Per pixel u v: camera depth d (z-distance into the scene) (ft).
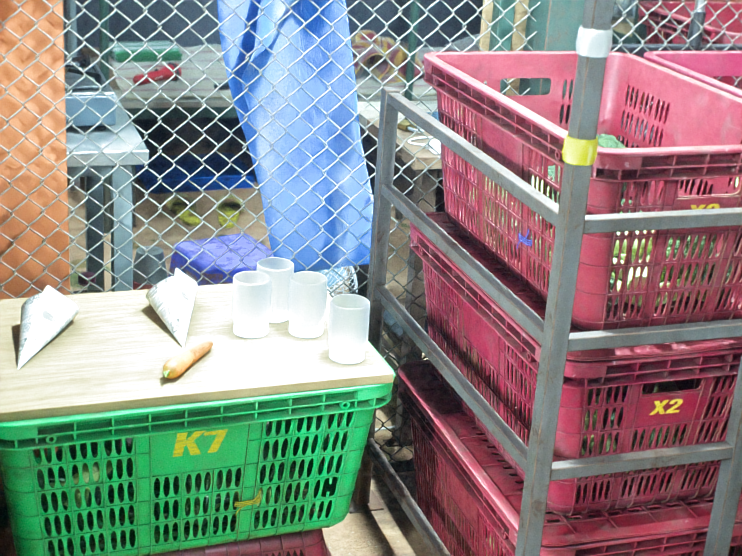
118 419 6.692
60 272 8.144
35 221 7.826
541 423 6.130
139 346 7.245
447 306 8.000
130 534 7.393
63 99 7.736
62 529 6.913
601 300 6.469
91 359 7.044
